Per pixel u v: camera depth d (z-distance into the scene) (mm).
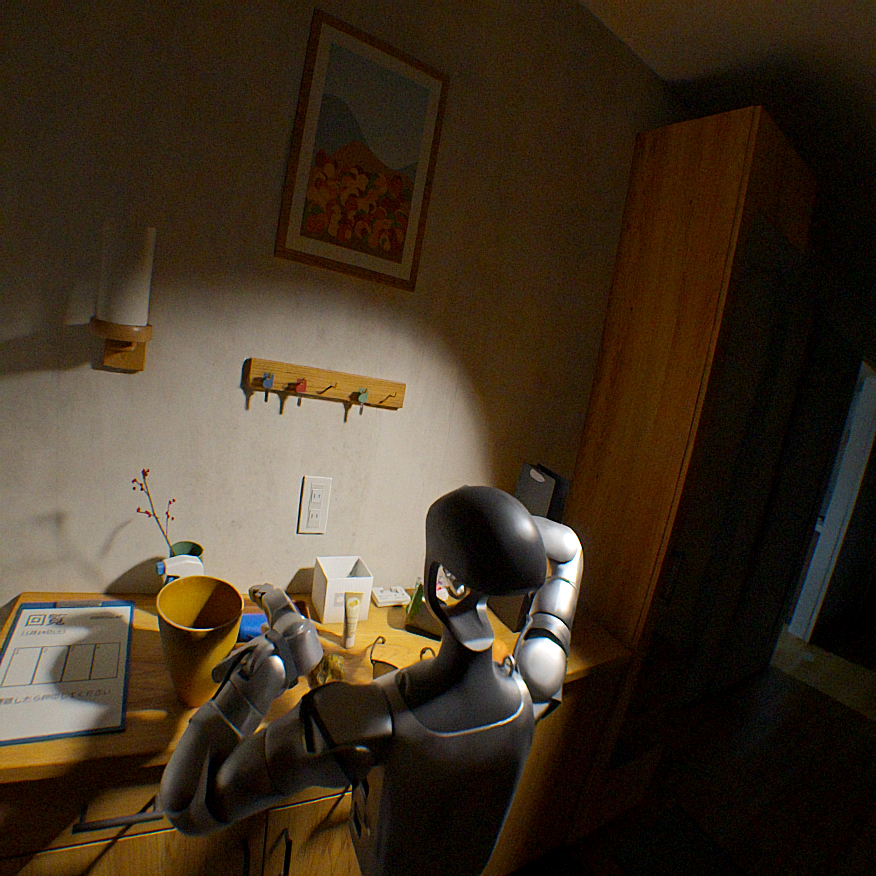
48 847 582
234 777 419
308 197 907
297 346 985
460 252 1113
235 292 899
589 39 1143
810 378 2221
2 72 631
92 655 733
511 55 1051
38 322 740
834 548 3353
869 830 1755
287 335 969
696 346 1105
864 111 1088
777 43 994
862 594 4214
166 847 676
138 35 710
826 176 1454
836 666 3167
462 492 480
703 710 2419
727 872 1501
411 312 1090
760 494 2296
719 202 1054
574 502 1461
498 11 1008
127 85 722
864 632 3903
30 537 805
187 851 697
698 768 1993
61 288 747
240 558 1028
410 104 955
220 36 771
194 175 811
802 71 1047
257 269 909
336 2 848
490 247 1149
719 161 1054
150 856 666
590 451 1416
